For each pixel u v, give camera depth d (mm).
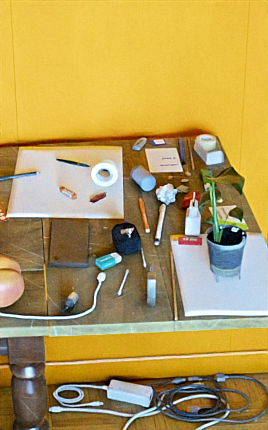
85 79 2163
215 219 1637
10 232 1847
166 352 2492
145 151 2121
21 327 1579
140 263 1726
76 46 2129
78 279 1692
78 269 1720
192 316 1578
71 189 1985
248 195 2297
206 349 2490
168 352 2492
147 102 2190
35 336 1690
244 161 2258
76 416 2408
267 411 2385
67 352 2487
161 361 2494
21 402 1758
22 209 1920
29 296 1655
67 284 1680
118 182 2001
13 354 1707
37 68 2150
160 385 2493
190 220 1783
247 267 1692
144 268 1711
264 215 2322
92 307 1610
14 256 1770
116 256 1730
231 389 2456
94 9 2093
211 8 2097
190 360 2494
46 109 2193
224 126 2219
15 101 2183
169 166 2050
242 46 2136
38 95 2178
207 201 1658
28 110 2193
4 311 1620
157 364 2498
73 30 2113
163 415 2394
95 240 1804
